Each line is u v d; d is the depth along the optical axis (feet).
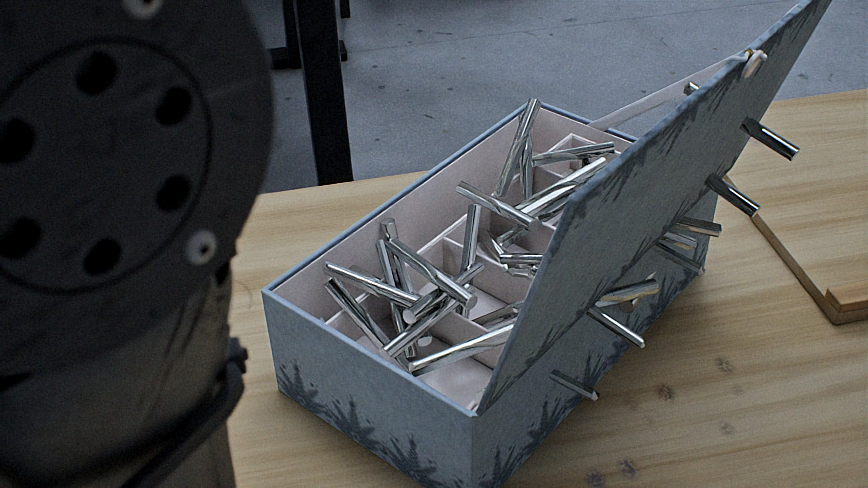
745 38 9.448
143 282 0.466
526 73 8.979
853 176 2.732
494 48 9.375
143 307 0.473
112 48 0.399
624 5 10.067
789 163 2.788
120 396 0.542
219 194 0.480
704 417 2.105
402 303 1.978
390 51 9.367
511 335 1.525
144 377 0.550
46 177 0.401
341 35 9.652
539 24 9.759
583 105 8.514
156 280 0.472
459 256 2.191
